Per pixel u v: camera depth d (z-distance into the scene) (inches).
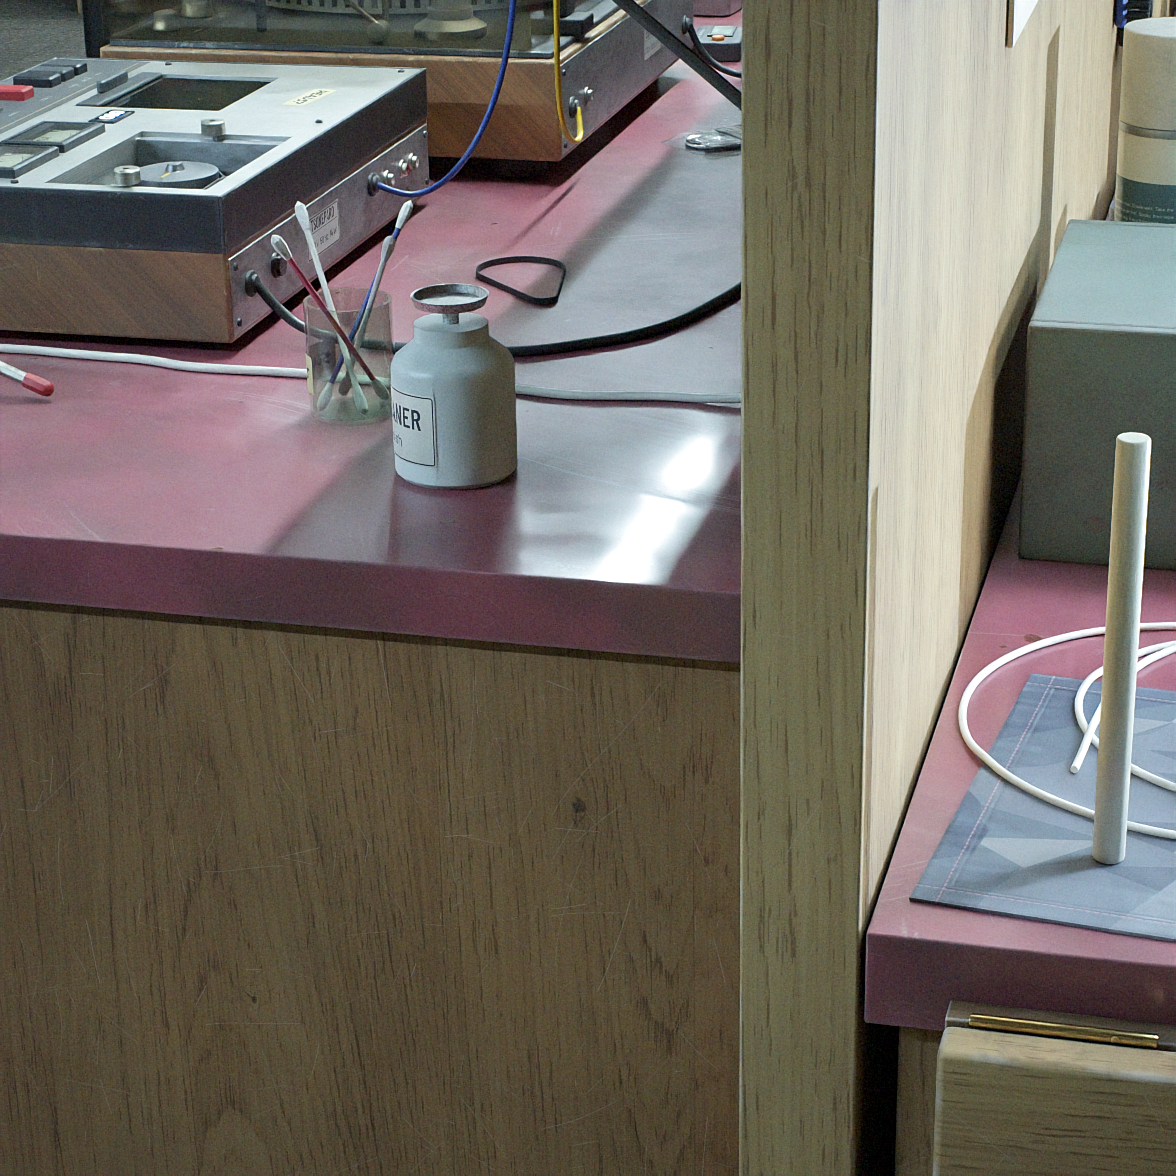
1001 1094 32.87
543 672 47.68
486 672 47.98
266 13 78.27
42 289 59.46
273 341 60.01
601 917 49.27
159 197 57.87
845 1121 35.16
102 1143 54.36
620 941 49.36
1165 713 39.76
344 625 47.92
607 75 76.74
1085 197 61.19
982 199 40.91
